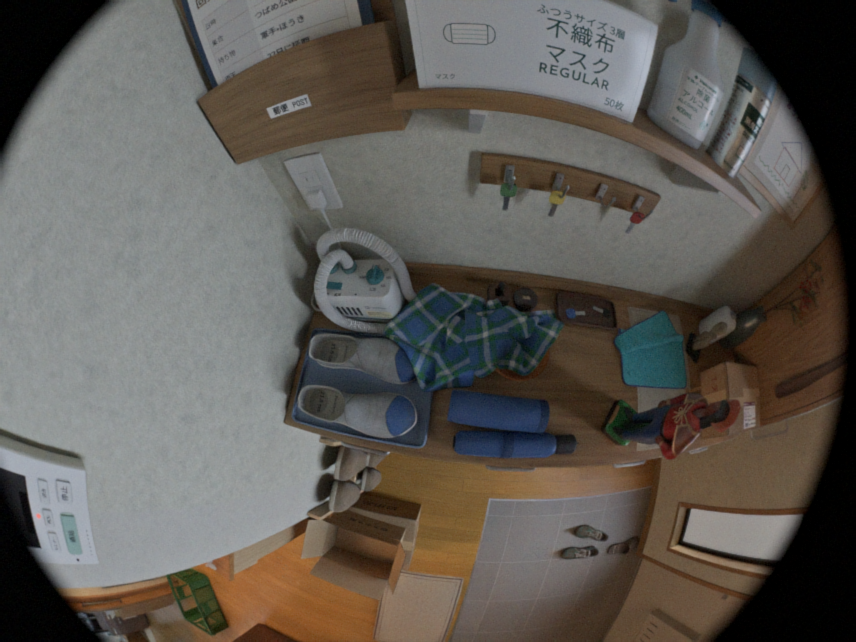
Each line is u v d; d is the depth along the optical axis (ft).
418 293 1.694
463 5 0.236
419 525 3.482
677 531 1.593
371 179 1.185
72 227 0.247
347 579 2.069
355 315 1.706
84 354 0.352
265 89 0.568
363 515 2.987
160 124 0.445
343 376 1.675
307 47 0.436
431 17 0.279
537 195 1.073
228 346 1.112
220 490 0.955
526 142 0.827
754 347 0.809
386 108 0.672
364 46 0.451
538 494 3.395
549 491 3.376
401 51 0.548
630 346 1.407
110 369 0.463
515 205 1.173
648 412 0.994
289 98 0.622
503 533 3.201
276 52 0.464
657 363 1.343
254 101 0.609
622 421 1.205
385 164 1.086
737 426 0.662
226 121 0.670
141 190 0.493
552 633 1.782
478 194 1.166
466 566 3.016
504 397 1.348
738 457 1.012
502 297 1.664
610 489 3.092
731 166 0.247
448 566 3.062
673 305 1.421
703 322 1.278
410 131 0.898
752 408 0.629
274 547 1.966
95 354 0.400
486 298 1.778
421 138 0.925
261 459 1.346
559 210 1.115
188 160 0.659
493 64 0.374
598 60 0.255
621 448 1.193
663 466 2.736
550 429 1.358
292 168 1.106
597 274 1.484
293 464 1.716
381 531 2.582
